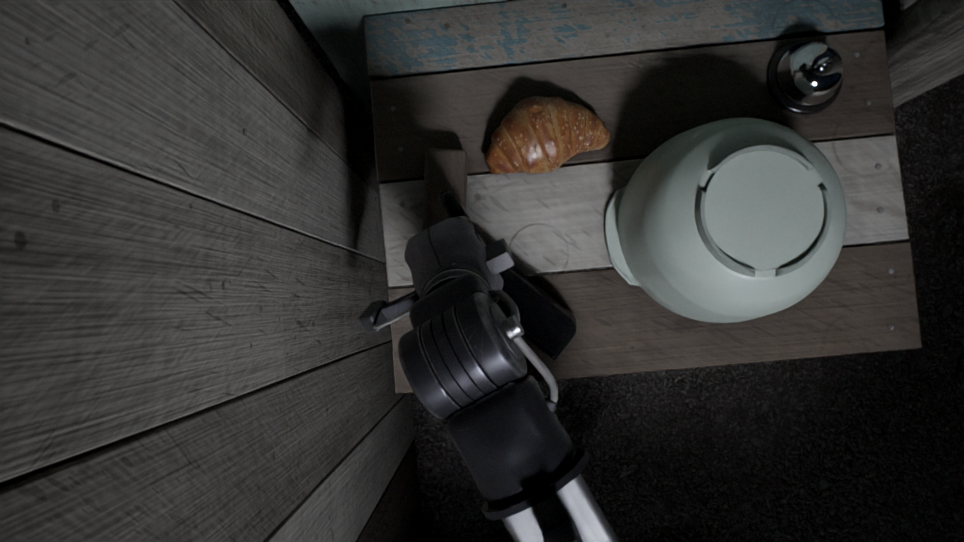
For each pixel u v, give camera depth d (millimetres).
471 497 1649
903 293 816
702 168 695
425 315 546
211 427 506
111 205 397
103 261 384
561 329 777
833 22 833
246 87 654
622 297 828
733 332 821
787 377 1635
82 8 386
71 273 353
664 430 1640
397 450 1359
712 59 837
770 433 1630
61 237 348
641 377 1648
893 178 823
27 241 322
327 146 997
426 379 483
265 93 712
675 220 701
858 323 816
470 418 489
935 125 1652
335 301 941
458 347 480
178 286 473
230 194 586
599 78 841
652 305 826
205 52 560
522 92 843
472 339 478
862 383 1628
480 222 838
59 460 332
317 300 844
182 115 505
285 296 715
